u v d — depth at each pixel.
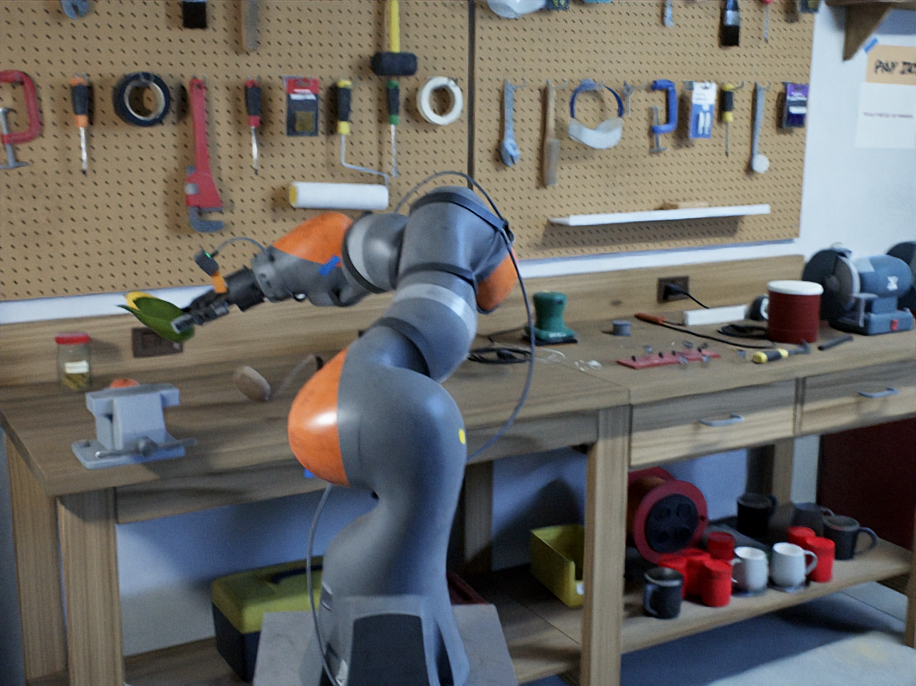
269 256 2.103
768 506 3.401
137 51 2.492
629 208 3.237
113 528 2.013
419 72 2.835
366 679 1.506
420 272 1.723
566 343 2.886
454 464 1.527
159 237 2.592
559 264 3.182
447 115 2.852
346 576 1.549
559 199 3.113
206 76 2.494
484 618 1.817
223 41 2.581
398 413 1.492
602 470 2.544
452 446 1.519
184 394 2.406
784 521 3.538
